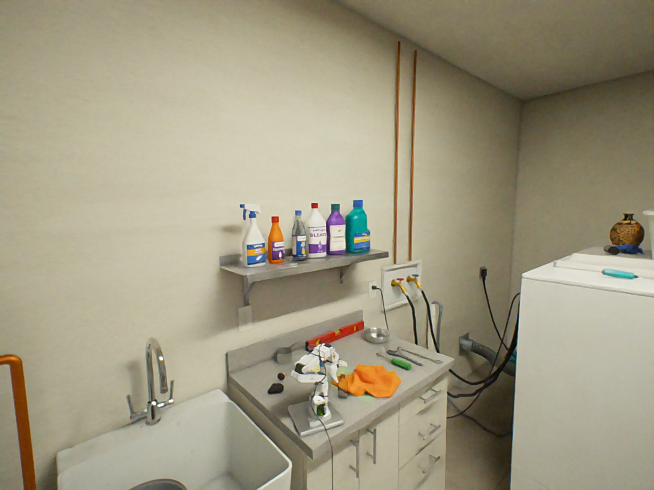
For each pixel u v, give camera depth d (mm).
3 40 961
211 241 1403
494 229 3324
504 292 3643
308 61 1654
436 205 2566
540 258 3475
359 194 1982
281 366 1554
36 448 1087
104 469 1109
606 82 2974
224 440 1382
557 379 1452
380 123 2051
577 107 3138
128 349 1233
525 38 2171
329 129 1782
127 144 1174
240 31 1411
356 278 2029
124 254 1197
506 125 3287
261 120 1510
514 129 3426
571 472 1449
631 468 1298
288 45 1570
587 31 2109
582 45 2292
